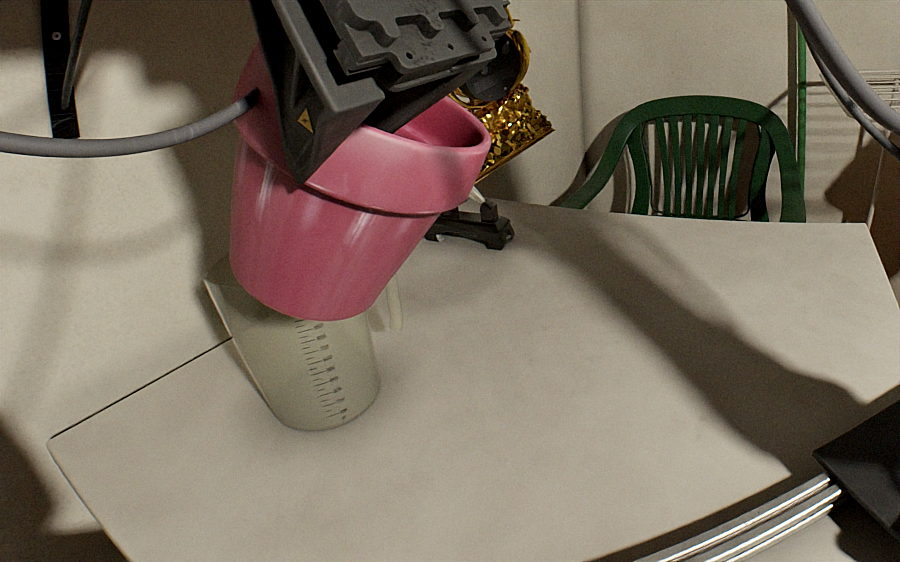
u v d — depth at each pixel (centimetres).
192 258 36.8
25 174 22.8
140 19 34.1
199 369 30.6
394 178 18.4
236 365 32.6
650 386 36.7
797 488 23.3
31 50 24.2
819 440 28.9
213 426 24.9
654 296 51.9
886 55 125.5
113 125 30.9
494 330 44.6
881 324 42.6
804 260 58.1
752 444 29.3
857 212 129.0
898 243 126.1
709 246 64.2
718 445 29.5
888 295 47.6
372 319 44.1
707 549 19.7
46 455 17.8
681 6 139.3
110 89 30.9
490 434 30.3
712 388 36.1
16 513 13.5
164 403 25.4
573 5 143.4
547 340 43.4
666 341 43.3
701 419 32.4
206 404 26.9
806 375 36.6
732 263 59.0
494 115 41.0
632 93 144.2
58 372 21.4
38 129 24.3
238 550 15.9
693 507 24.0
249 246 17.7
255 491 20.5
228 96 43.7
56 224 24.6
